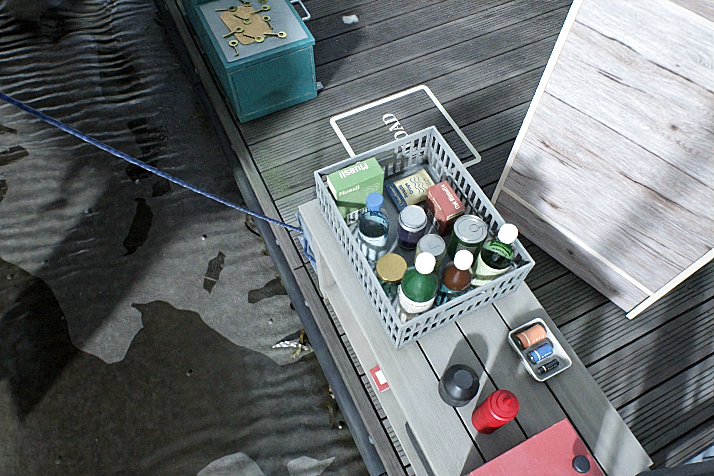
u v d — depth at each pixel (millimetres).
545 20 2453
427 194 1225
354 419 1607
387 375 1092
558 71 1292
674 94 1115
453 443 1026
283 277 1855
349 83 2236
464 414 1053
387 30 2408
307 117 2137
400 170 1332
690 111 1113
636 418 1552
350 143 2070
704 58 1024
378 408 1561
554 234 1728
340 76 2256
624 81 1180
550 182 1569
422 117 2142
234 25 1961
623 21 1093
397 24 2430
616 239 1522
